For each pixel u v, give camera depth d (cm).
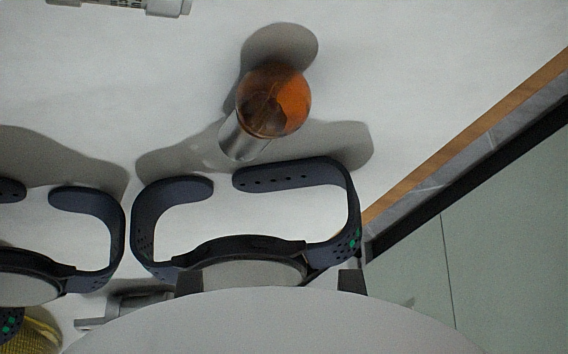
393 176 32.2
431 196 245.7
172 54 24.6
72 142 29.0
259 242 28.2
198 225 35.6
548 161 195.3
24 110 27.0
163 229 35.8
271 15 23.2
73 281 30.8
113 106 27.0
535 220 196.1
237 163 30.8
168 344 10.0
